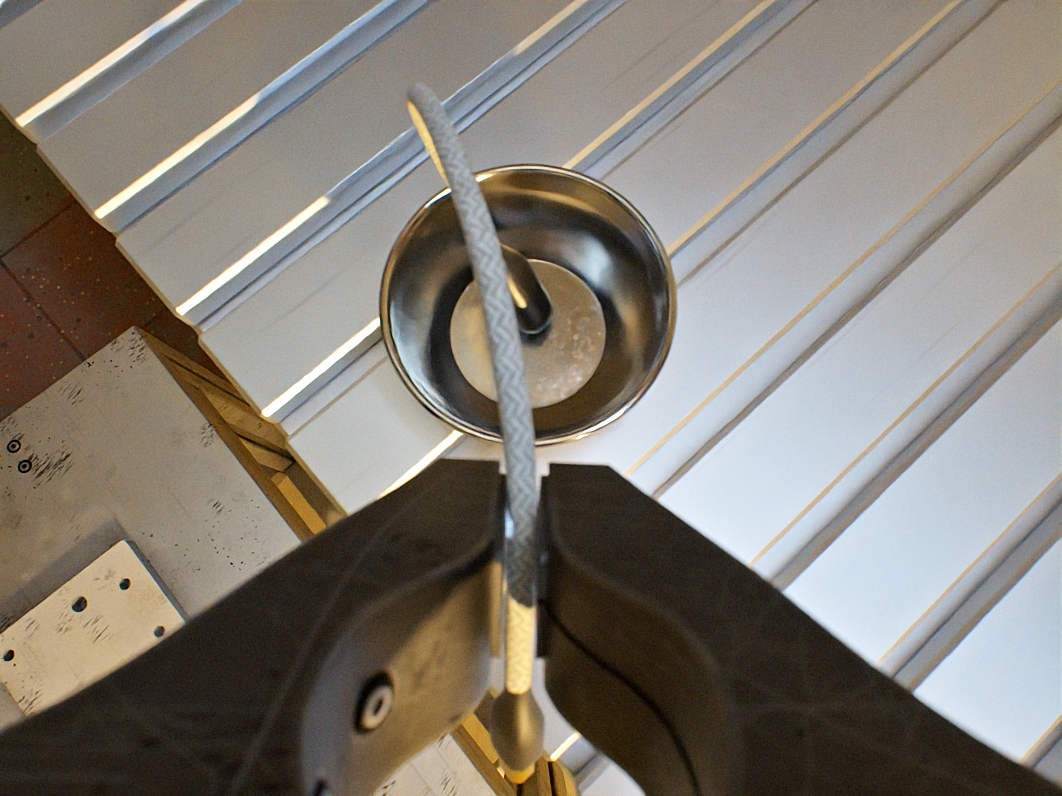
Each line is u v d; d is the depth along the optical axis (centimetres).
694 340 21.3
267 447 74.0
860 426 20.8
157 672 6.1
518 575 9.7
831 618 19.7
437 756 44.0
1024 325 22.8
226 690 5.9
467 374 21.0
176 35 24.0
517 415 9.1
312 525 93.2
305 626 6.7
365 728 7.2
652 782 7.7
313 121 22.7
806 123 22.9
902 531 20.2
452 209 19.5
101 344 97.9
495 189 19.6
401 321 18.9
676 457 21.8
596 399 19.4
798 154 24.0
